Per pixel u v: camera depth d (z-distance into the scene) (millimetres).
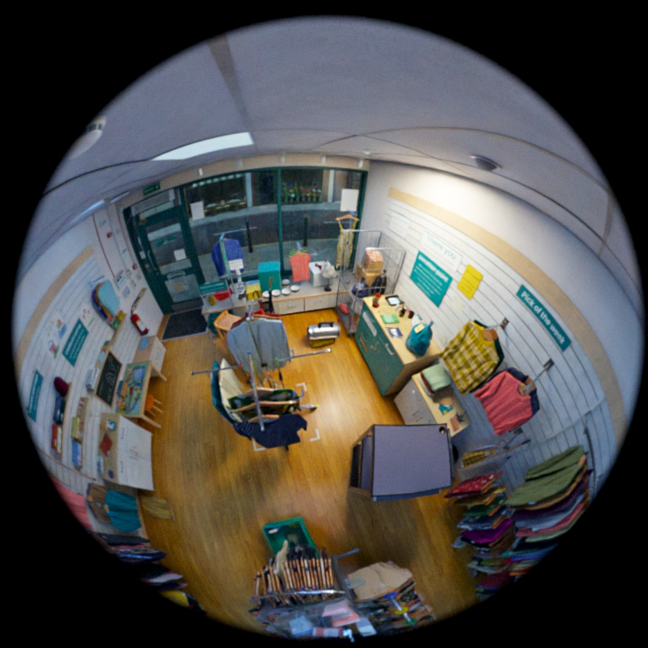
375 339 2506
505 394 1046
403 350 2032
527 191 466
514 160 251
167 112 121
